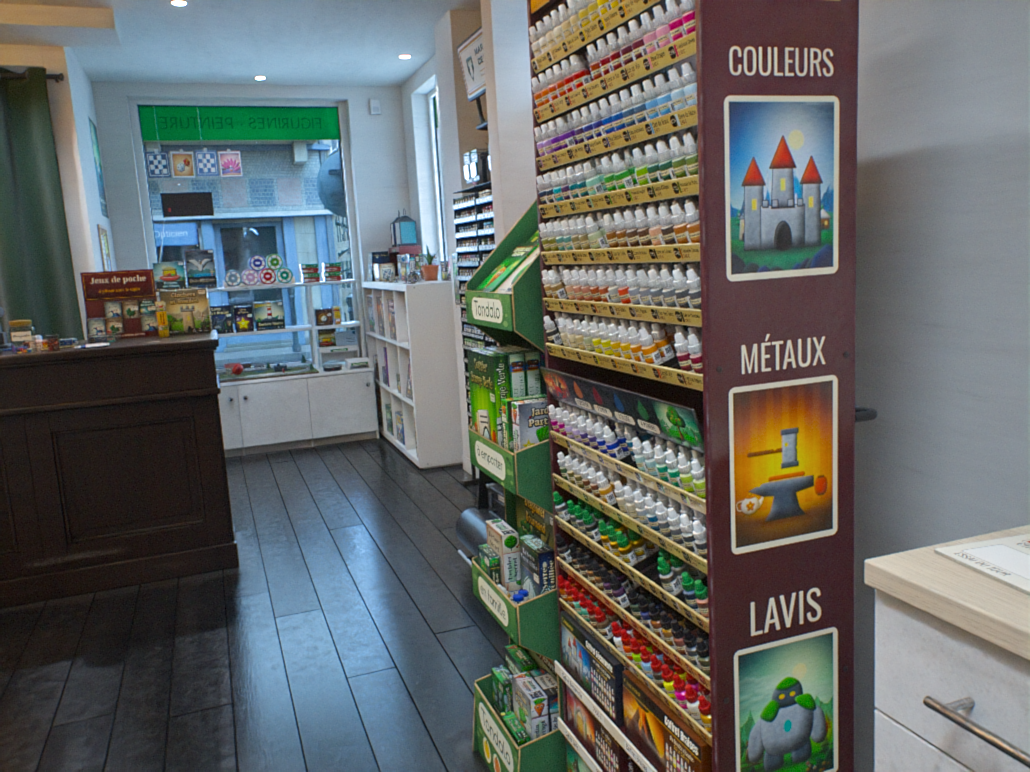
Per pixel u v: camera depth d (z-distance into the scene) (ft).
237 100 19.735
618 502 4.837
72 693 8.670
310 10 14.079
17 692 8.765
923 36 4.940
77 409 11.064
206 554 11.814
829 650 4.320
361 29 15.388
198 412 11.585
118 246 18.921
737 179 3.778
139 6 13.413
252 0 13.397
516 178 11.179
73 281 14.635
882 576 3.158
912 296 5.212
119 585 11.470
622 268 4.640
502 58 10.907
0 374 10.631
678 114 3.844
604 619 5.289
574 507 5.523
